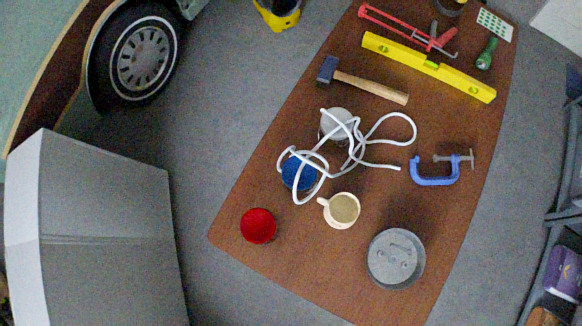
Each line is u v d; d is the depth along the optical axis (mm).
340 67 797
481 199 1425
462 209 693
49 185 723
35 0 811
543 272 1199
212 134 1557
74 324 668
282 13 1502
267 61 1655
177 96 1625
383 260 662
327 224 698
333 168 729
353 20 838
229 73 1645
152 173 1318
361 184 718
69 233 767
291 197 716
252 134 1548
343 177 723
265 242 577
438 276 657
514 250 1350
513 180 1442
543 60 1636
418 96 770
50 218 702
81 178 873
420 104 764
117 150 1561
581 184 1189
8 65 768
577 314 1105
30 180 690
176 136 1564
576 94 1561
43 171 706
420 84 778
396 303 647
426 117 754
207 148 1539
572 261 1112
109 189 1009
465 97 766
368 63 798
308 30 1702
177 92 1631
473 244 1373
